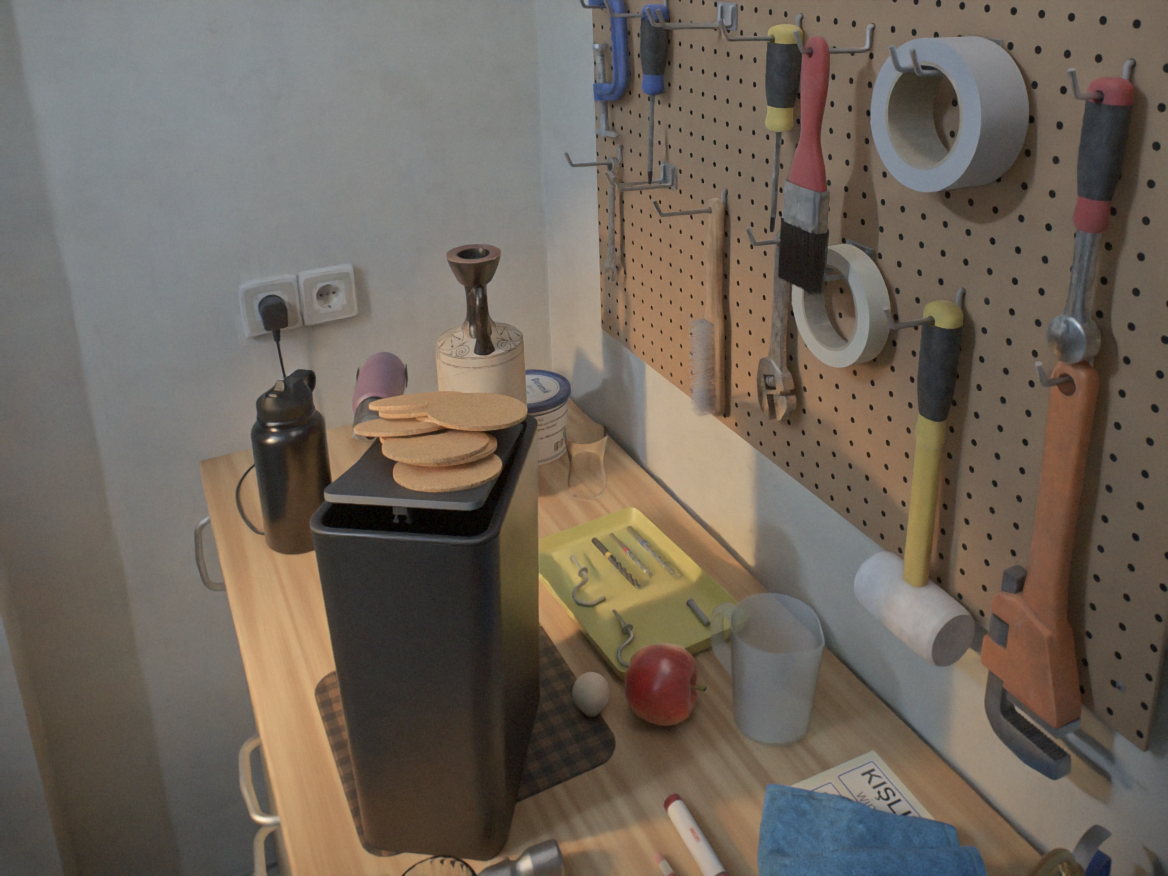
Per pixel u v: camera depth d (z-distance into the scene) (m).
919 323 0.817
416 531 1.007
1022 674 0.783
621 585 1.214
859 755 0.971
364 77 1.496
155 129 1.380
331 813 0.919
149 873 1.658
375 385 1.253
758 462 1.210
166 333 1.455
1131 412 0.710
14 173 1.314
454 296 1.655
